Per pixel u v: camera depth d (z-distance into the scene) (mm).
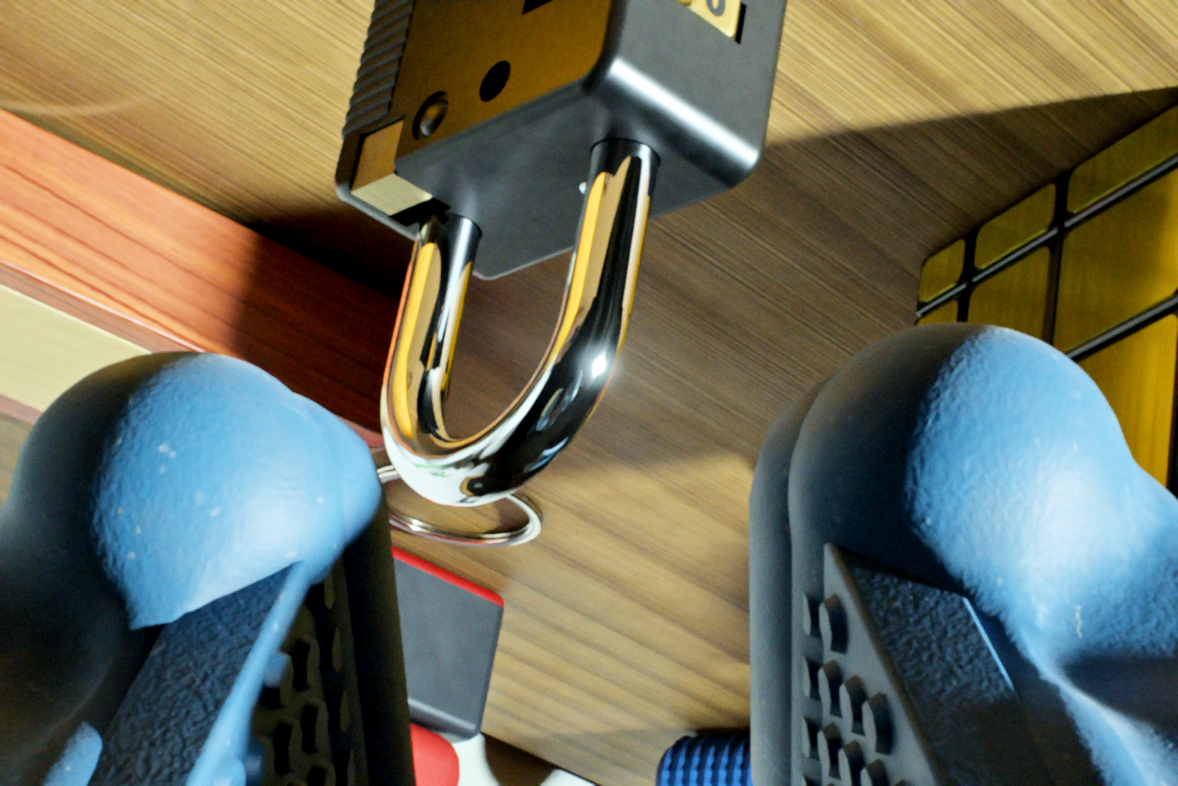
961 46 275
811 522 127
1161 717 115
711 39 213
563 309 206
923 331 128
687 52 211
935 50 276
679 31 211
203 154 328
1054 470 123
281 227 344
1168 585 124
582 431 389
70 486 124
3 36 309
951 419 122
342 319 348
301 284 345
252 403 127
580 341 204
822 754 130
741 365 358
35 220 322
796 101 291
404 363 223
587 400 204
